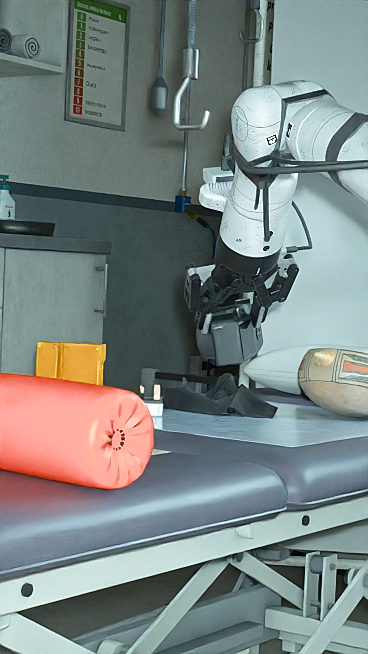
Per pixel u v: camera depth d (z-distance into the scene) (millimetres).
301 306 3219
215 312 1627
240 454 1615
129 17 4828
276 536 1643
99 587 1358
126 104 4864
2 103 4331
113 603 3234
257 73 3199
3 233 3646
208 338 1626
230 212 1485
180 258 5202
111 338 4875
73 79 4604
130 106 4884
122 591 3360
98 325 4041
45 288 3832
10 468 1334
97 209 4763
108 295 4845
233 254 1509
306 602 2399
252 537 1557
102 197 4783
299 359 2391
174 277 5176
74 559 1216
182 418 1924
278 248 1514
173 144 5118
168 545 1454
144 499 1310
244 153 1406
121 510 1270
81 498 1253
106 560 1365
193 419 1918
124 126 4846
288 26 3198
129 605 3222
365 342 3208
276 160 1261
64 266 3895
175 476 1395
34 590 1275
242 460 1599
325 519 1744
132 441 1291
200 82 5241
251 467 1497
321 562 2387
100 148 4757
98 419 1245
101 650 2037
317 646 1958
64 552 1193
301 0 3193
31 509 1188
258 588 2434
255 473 1484
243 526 1557
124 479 1278
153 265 5059
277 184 1433
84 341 3991
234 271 1525
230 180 1583
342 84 3191
